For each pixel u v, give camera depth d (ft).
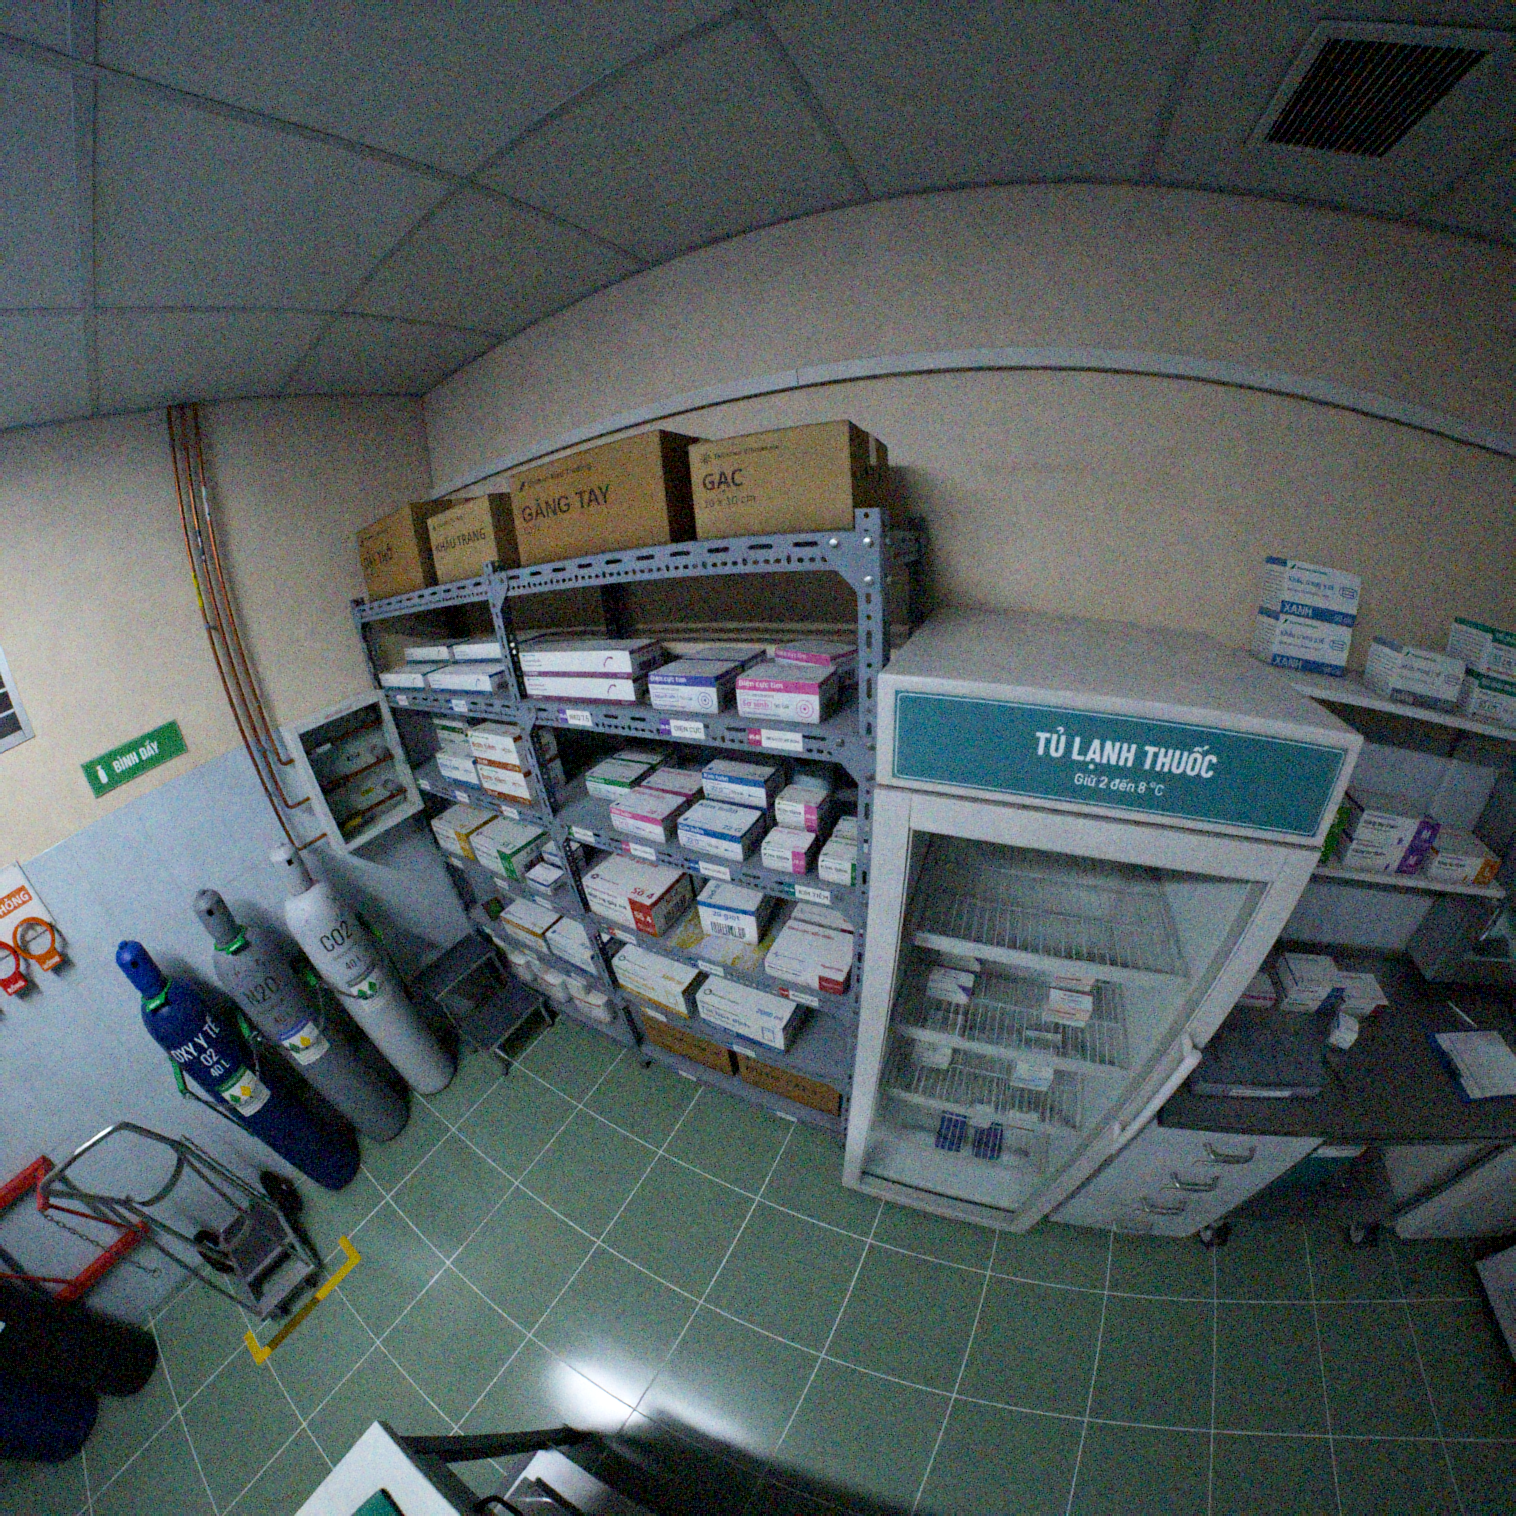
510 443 4.547
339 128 0.811
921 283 2.516
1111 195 1.629
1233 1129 2.051
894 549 2.393
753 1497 1.616
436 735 6.136
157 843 2.964
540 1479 1.402
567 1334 2.961
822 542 2.270
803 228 2.577
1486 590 1.343
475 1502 0.751
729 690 3.137
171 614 2.886
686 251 2.927
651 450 2.636
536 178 1.715
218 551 3.191
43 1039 1.586
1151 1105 1.922
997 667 1.905
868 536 2.164
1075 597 3.088
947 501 3.201
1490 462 1.015
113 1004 2.340
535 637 4.387
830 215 2.456
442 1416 1.907
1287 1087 1.997
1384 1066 1.815
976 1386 2.321
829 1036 4.666
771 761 3.934
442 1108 5.285
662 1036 5.739
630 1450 1.965
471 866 5.710
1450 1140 1.265
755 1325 3.156
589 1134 5.160
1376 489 1.650
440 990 5.663
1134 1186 2.790
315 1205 3.596
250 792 3.922
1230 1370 1.581
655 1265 3.733
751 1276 3.630
